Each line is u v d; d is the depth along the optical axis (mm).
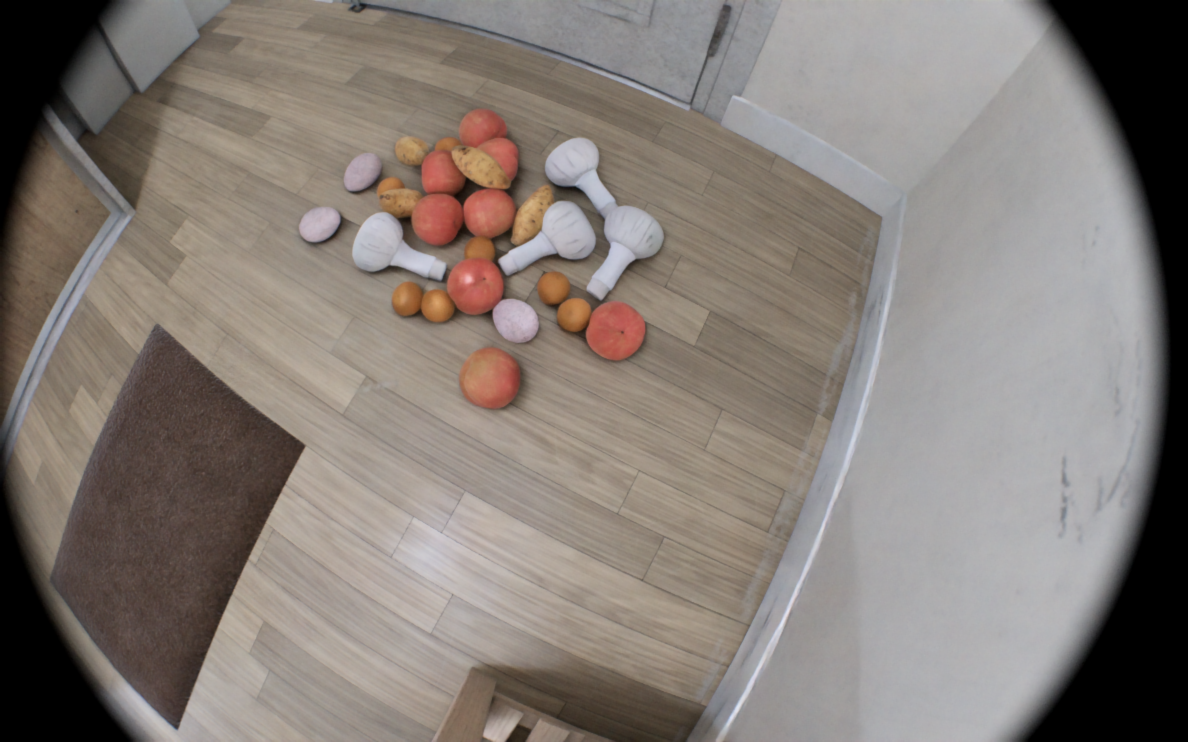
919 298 681
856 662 416
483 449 740
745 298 854
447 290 815
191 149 884
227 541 640
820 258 898
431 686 618
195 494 656
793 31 715
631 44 911
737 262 876
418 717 598
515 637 655
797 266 886
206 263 797
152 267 785
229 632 600
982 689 238
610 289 811
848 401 767
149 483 648
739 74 852
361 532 683
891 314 765
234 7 1082
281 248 818
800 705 454
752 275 870
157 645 556
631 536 716
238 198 847
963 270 570
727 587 699
